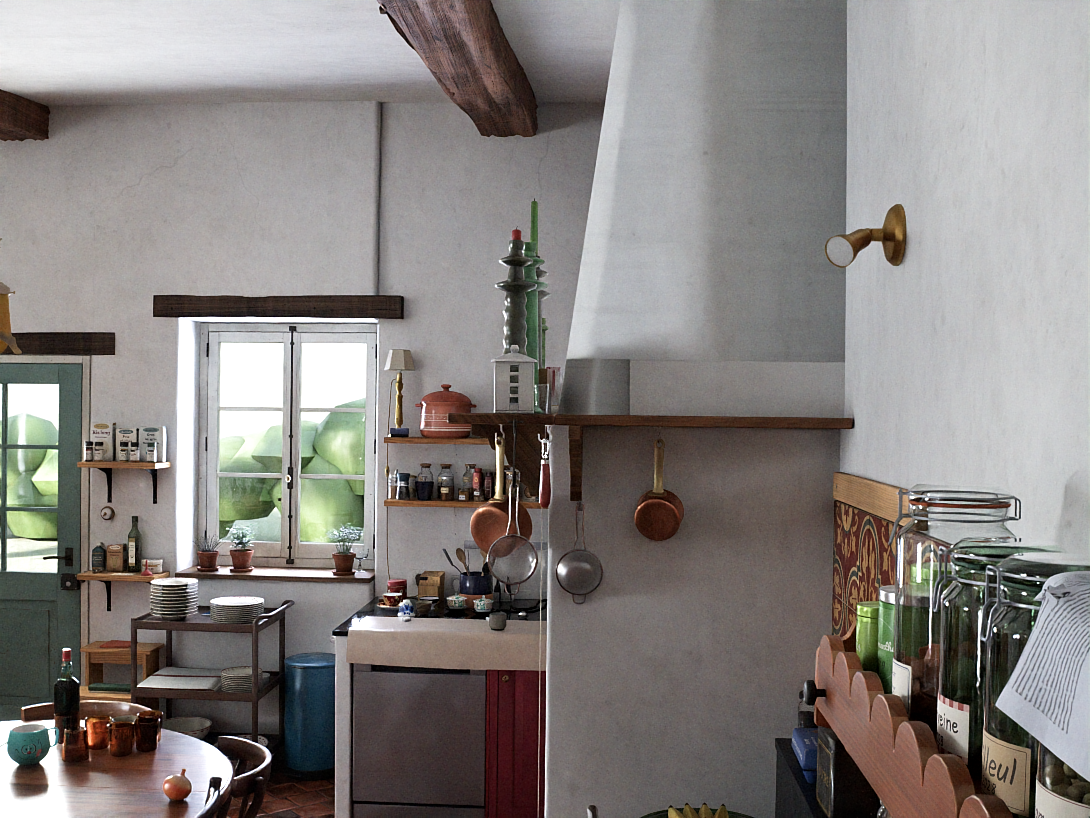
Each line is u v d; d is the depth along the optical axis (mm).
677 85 2327
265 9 4090
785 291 2313
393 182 5852
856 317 2198
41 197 5915
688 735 2367
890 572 1851
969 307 1486
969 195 1489
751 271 2318
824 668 1392
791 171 2312
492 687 4896
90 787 3137
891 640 1240
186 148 5862
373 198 5797
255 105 5837
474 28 3766
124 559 5834
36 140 5917
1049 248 1207
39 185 5916
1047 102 1212
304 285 5820
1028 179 1270
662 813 2293
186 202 5862
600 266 2338
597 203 2339
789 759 2202
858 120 2190
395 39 4489
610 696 2377
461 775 4905
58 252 5909
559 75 5140
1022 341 1287
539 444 2461
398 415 5756
